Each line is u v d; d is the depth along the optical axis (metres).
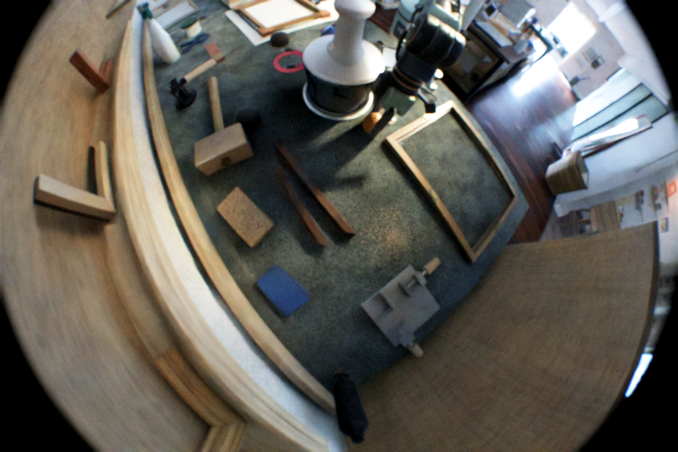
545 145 1.778
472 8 0.481
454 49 0.219
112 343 0.073
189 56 0.477
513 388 0.141
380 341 0.369
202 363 0.103
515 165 1.588
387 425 0.218
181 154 0.407
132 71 0.351
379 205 0.432
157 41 0.353
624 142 0.688
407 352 0.405
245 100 0.454
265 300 0.365
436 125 0.498
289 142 0.441
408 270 0.402
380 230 0.420
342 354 0.355
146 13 0.244
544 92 2.163
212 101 0.412
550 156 1.697
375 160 0.453
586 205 1.142
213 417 0.089
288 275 0.374
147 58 0.411
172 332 0.118
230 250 0.378
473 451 0.084
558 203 1.513
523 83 2.039
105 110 0.150
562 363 0.104
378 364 0.355
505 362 0.197
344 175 0.437
